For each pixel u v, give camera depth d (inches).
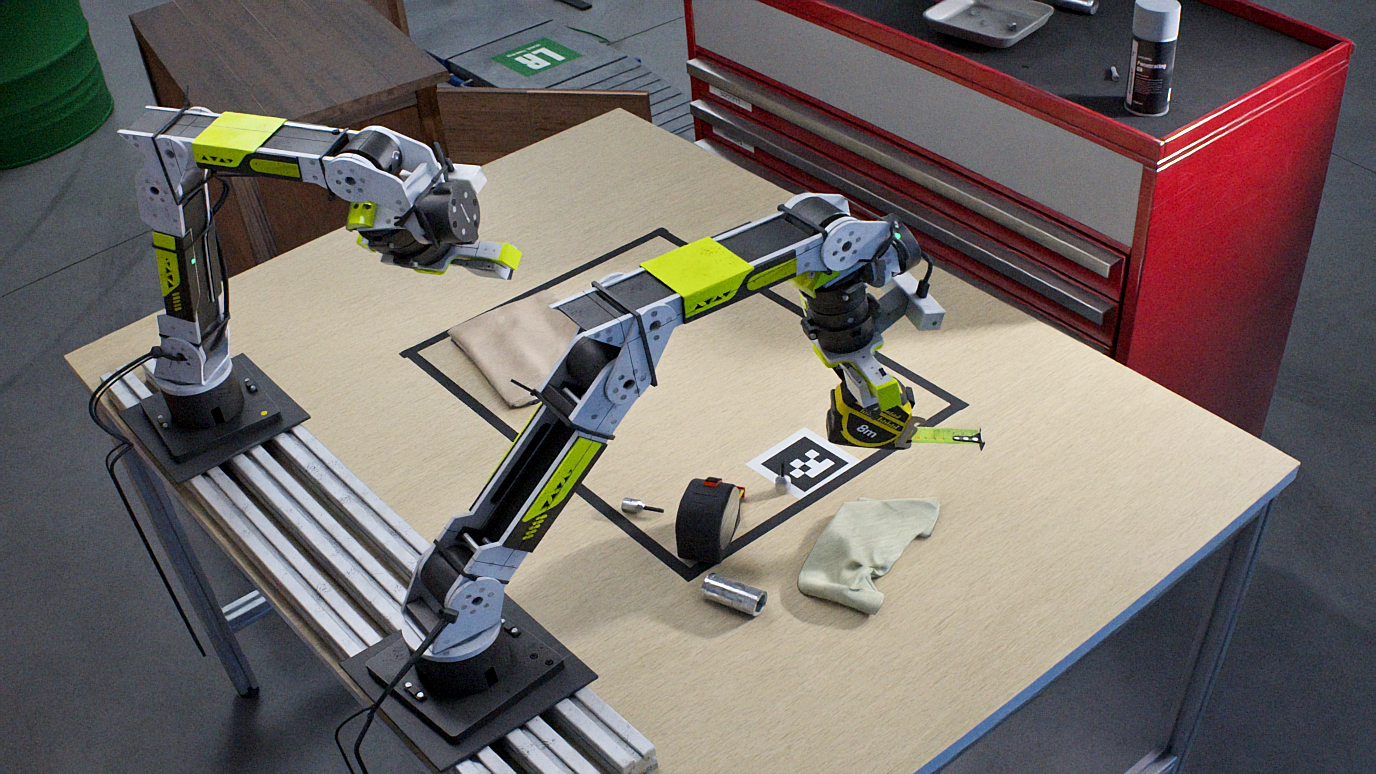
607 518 65.70
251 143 56.36
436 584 52.95
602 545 64.39
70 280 145.33
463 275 81.77
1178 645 97.56
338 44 112.69
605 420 51.61
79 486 119.67
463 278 81.54
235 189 104.32
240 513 65.83
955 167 80.20
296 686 101.00
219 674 102.27
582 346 51.32
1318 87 75.20
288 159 55.74
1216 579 70.72
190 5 122.75
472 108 107.20
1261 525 66.96
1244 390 90.35
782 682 57.57
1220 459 65.40
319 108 104.11
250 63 111.57
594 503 66.52
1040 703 94.91
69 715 99.79
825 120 86.39
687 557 62.77
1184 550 61.18
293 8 119.53
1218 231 76.06
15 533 115.53
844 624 59.70
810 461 67.61
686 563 63.15
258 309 80.83
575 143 92.54
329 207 109.67
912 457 67.28
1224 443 66.22
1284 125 74.79
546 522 52.73
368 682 56.81
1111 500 63.98
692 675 58.22
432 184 55.70
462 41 175.00
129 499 117.92
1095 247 74.14
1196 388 85.08
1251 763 89.06
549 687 56.03
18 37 157.12
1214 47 77.32
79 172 163.75
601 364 50.49
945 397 70.41
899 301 57.42
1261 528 67.65
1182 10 81.25
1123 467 65.57
